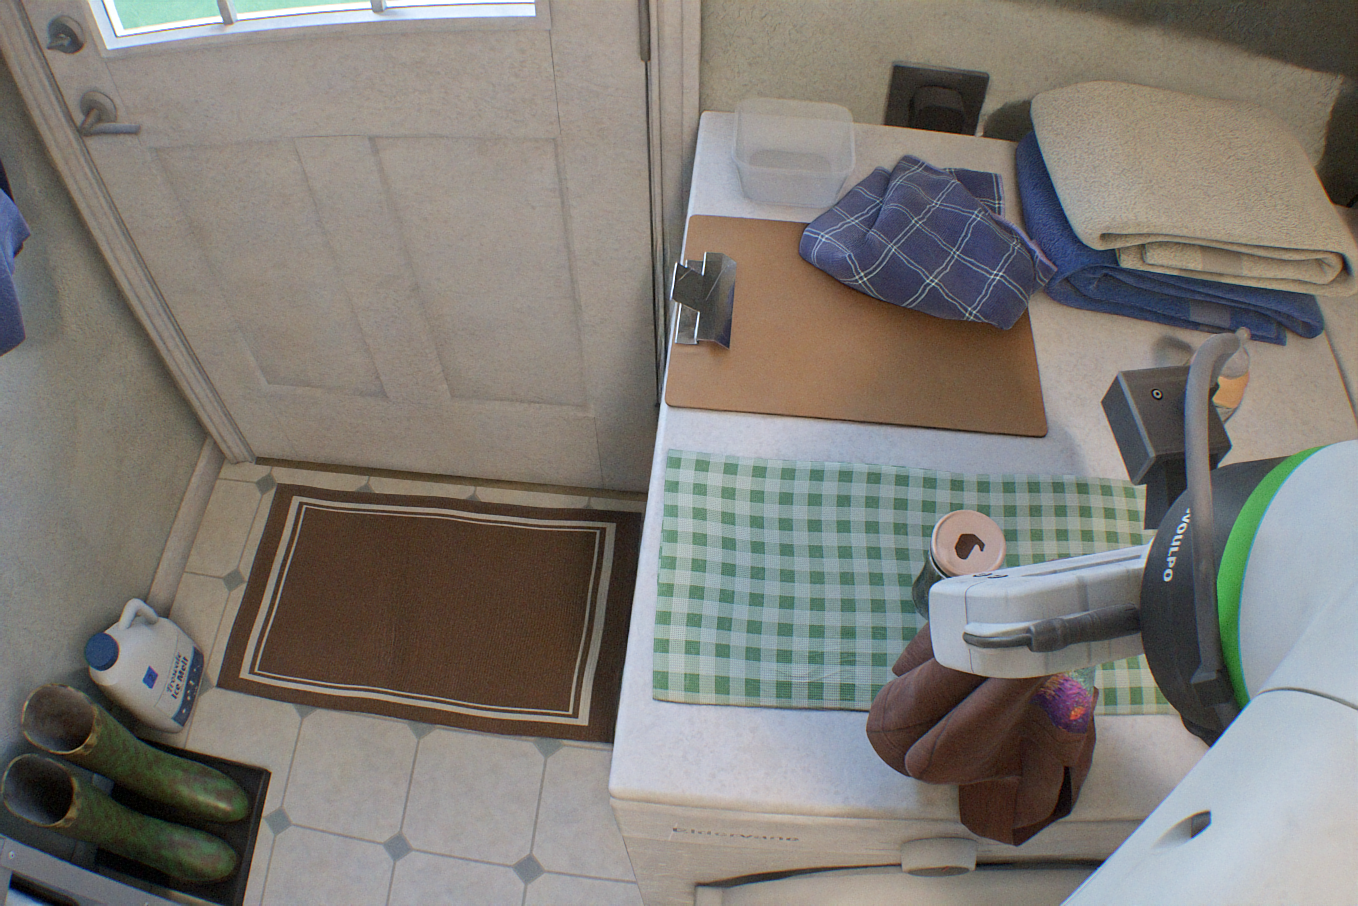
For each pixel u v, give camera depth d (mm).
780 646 662
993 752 535
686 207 1234
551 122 1159
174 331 1581
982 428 762
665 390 789
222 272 1459
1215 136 806
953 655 361
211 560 1808
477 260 1387
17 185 1181
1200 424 244
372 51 1081
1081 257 797
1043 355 809
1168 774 592
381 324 1528
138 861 1420
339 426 1799
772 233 891
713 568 697
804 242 860
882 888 760
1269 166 767
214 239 1391
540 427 1726
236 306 1533
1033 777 544
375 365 1632
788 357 806
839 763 615
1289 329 828
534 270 1394
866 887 767
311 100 1150
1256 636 226
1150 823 174
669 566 698
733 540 710
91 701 1256
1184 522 286
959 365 799
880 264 808
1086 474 738
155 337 1588
